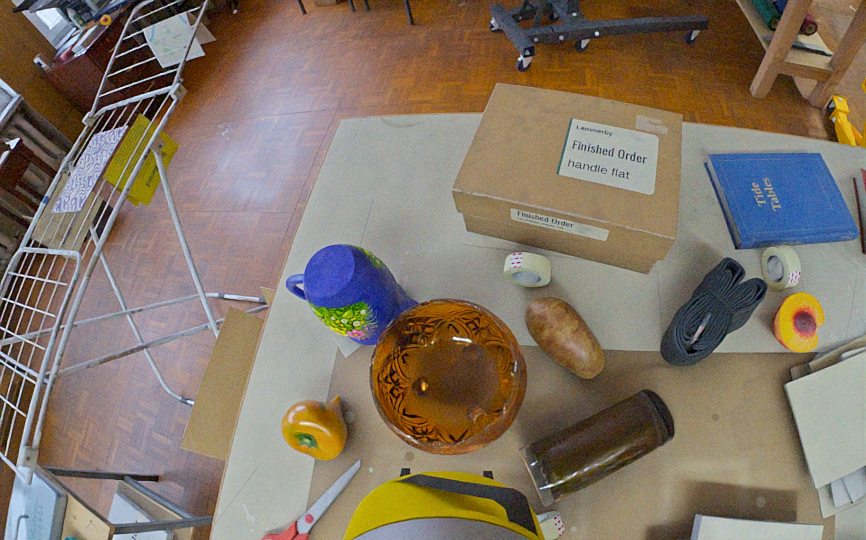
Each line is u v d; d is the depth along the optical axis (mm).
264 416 470
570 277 475
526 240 494
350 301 394
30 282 1938
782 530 264
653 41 1705
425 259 526
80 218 915
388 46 2057
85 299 1716
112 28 1956
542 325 409
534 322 417
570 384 418
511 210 438
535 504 369
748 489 321
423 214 559
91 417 1383
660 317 429
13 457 1368
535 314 417
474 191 437
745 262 431
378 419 443
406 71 1912
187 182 1906
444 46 1954
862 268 383
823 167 437
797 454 320
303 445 410
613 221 388
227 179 1831
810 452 304
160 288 1614
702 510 325
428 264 522
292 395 477
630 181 404
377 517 116
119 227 1898
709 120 1429
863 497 271
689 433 365
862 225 403
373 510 122
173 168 2002
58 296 1791
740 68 1530
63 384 1501
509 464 394
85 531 653
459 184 446
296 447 409
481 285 494
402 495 126
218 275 1568
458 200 461
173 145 968
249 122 2010
